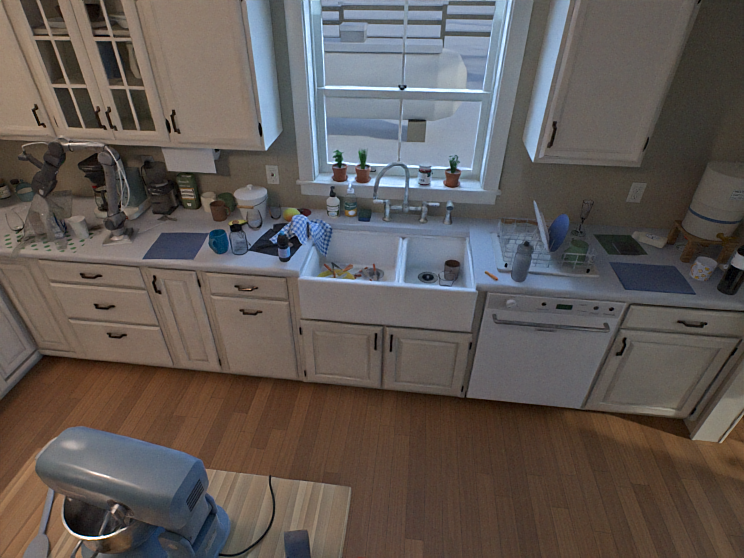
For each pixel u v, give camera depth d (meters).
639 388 2.279
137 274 2.283
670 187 2.300
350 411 2.551
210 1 1.793
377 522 2.050
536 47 2.017
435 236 2.451
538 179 2.366
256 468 2.269
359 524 2.044
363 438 2.408
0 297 2.496
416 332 2.257
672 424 2.471
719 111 2.070
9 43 1.987
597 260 2.182
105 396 2.646
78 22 1.900
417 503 2.121
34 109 2.127
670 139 2.167
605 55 1.723
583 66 1.754
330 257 2.620
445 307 2.116
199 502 0.970
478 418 2.509
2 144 2.666
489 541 1.982
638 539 1.986
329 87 2.369
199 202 2.638
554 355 2.219
